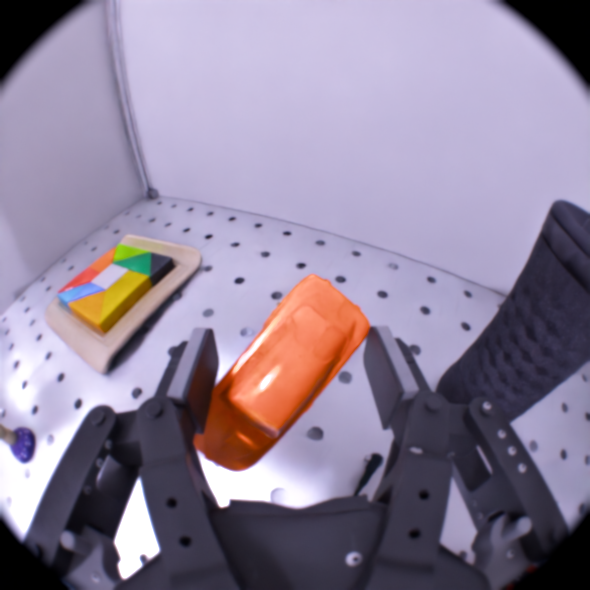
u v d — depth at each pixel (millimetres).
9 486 103
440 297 272
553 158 141
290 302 102
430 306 263
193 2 174
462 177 218
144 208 459
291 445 175
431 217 268
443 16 109
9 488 102
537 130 136
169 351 237
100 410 59
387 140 235
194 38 221
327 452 171
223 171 374
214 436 96
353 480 154
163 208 448
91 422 56
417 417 63
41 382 197
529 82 109
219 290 288
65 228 356
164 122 352
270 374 87
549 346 83
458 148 200
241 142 323
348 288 285
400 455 56
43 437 155
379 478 153
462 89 157
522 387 104
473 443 61
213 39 217
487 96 147
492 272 263
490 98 146
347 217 328
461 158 205
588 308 60
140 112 356
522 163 168
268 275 302
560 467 118
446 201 245
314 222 360
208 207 432
